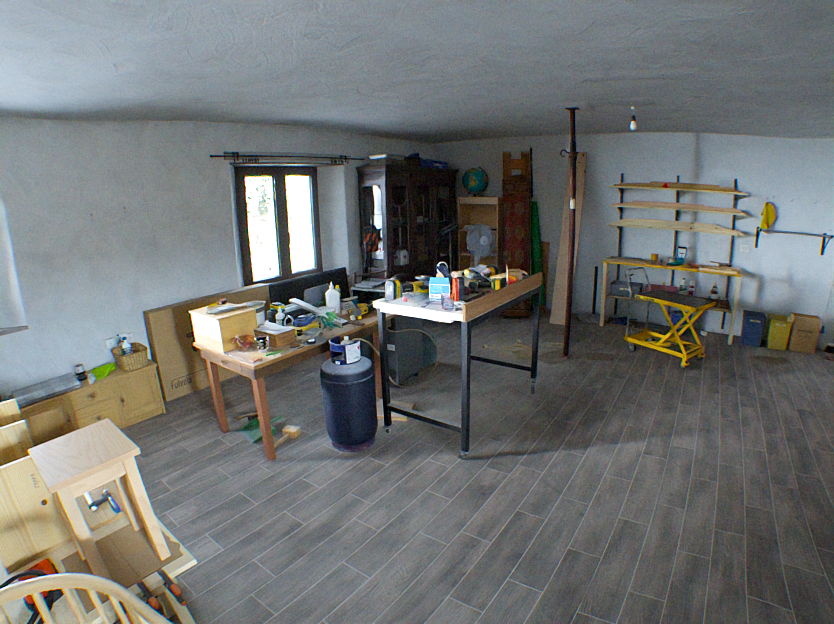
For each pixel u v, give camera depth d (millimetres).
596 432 2976
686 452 2609
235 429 3130
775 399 3148
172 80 2251
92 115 2646
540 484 2453
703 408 3161
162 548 1211
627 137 5079
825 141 3736
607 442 2837
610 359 4305
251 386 3904
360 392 2744
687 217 4895
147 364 3200
